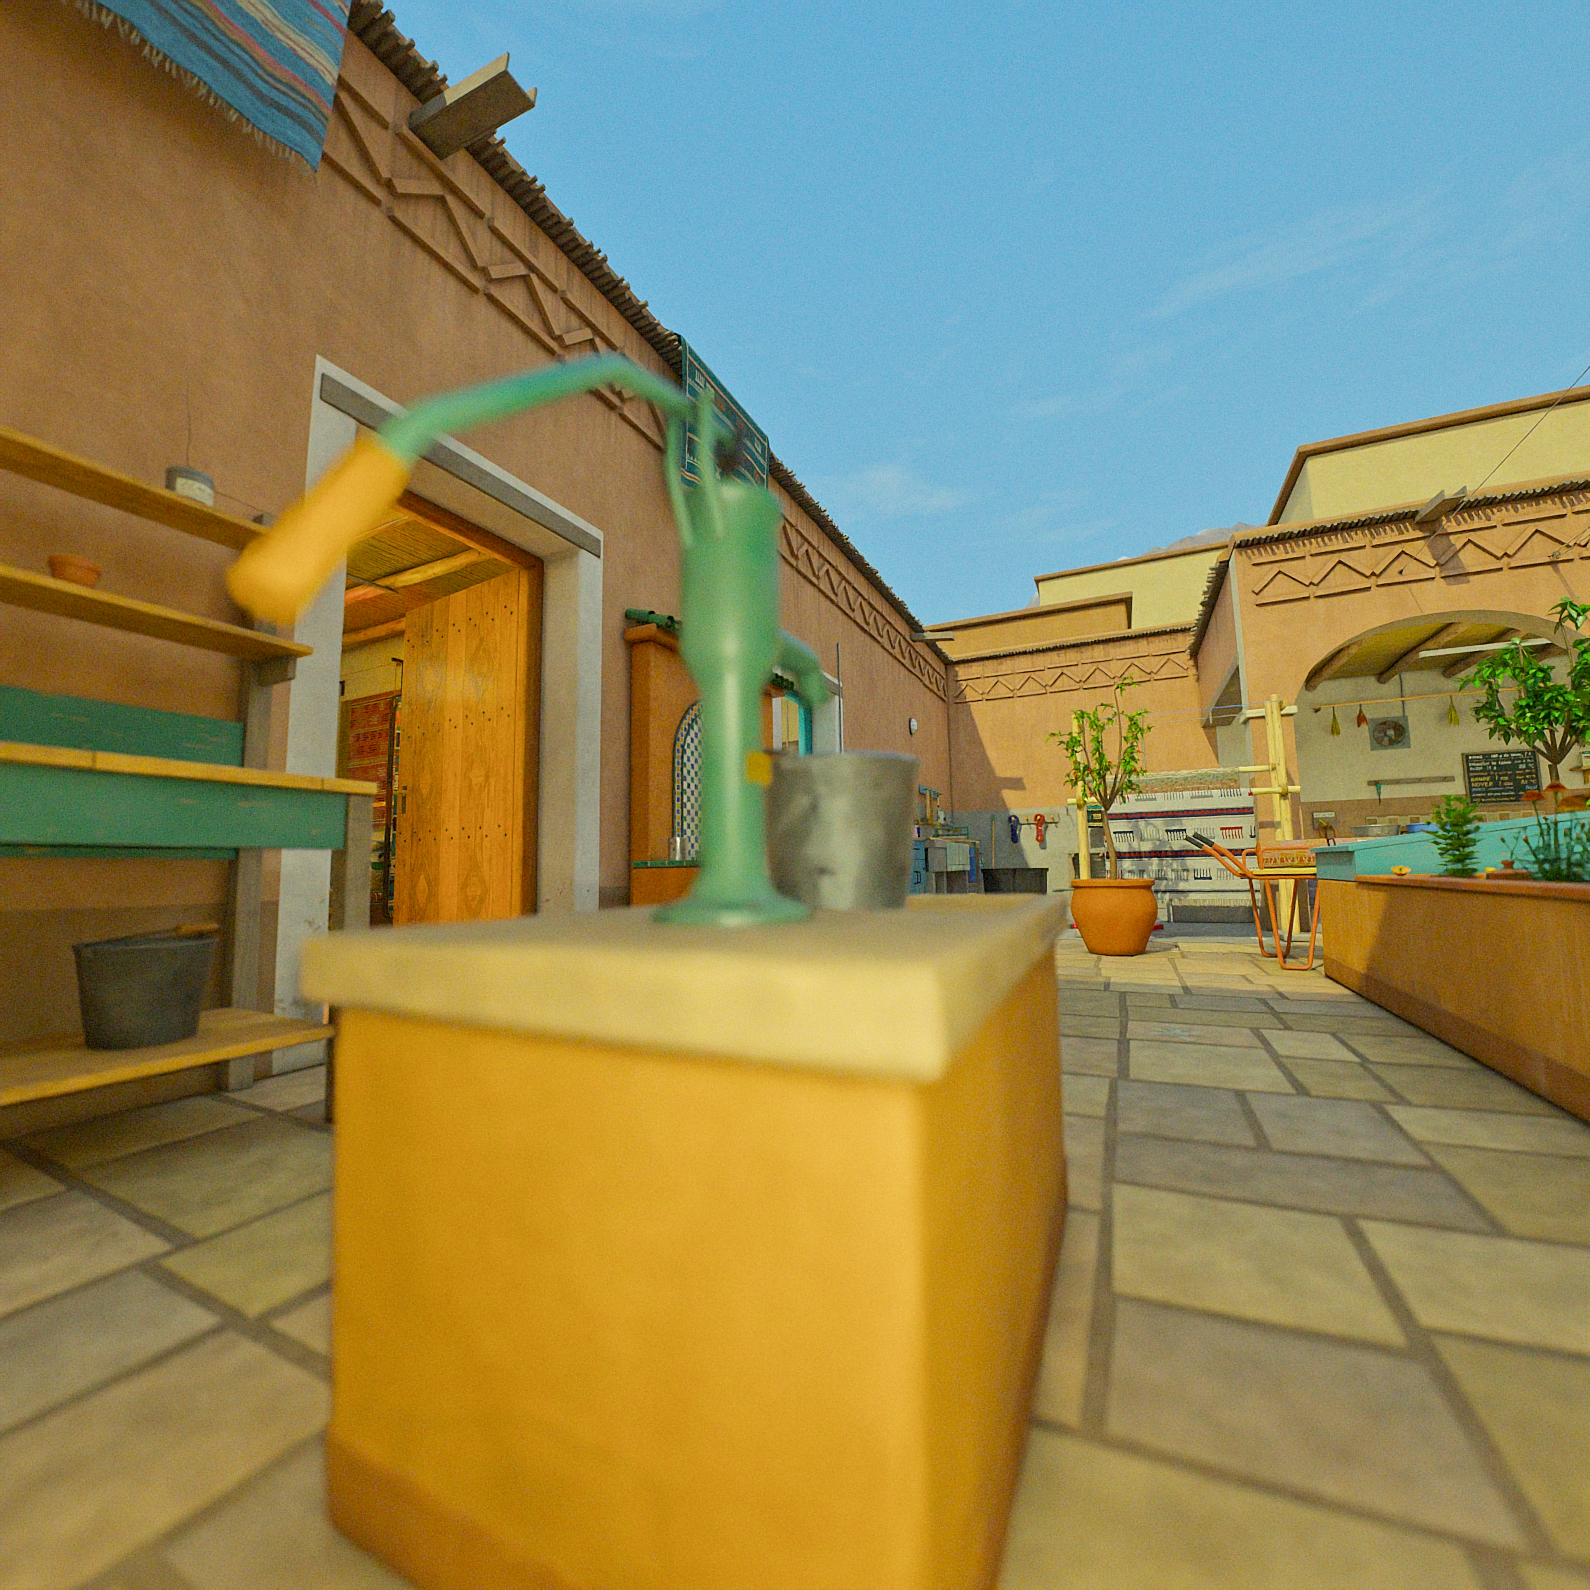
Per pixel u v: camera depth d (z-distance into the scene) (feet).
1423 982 6.967
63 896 5.003
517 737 10.488
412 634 12.441
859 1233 1.216
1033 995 2.757
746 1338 1.298
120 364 5.445
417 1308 1.713
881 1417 1.171
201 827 4.362
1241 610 18.255
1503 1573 1.621
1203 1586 1.643
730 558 2.305
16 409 4.861
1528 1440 2.001
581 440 10.562
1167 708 28.471
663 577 12.350
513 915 10.227
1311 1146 4.296
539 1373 1.519
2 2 4.755
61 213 5.102
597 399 10.955
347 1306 1.840
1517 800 23.155
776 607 2.414
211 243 6.069
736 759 2.311
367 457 1.225
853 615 21.432
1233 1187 3.793
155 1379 2.388
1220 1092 5.393
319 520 1.138
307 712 6.712
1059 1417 2.224
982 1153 1.708
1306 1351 2.470
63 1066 3.922
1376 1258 3.059
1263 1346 2.511
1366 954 8.657
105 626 5.313
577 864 10.006
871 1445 1.174
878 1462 1.166
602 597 10.823
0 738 4.620
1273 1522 1.804
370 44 7.613
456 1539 1.584
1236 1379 2.352
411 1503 1.662
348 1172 1.877
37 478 4.770
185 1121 5.036
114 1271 3.086
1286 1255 3.101
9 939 4.721
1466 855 7.520
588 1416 1.449
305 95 6.377
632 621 11.472
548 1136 1.558
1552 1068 4.768
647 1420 1.382
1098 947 13.726
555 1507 1.471
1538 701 10.847
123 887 5.335
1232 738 27.320
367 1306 1.802
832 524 19.324
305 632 6.731
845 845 2.935
